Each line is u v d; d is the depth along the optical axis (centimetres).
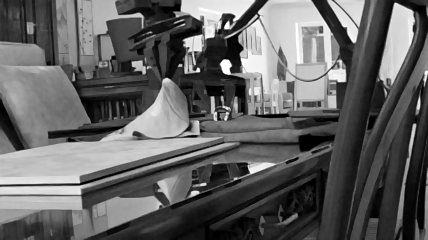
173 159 76.0
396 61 1185.2
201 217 53.3
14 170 66.5
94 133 149.4
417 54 55.6
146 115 107.4
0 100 209.6
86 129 149.4
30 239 42.0
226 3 1071.1
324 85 954.4
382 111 58.5
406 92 59.8
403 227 108.8
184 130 105.6
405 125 76.2
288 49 1274.3
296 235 84.0
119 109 234.1
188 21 103.1
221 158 86.6
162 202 53.5
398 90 57.3
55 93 217.0
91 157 75.0
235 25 141.6
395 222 80.9
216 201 55.9
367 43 46.2
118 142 97.4
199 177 68.3
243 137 101.6
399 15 1156.9
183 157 77.7
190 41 953.8
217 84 134.7
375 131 59.3
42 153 86.7
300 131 97.5
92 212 51.0
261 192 66.4
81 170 61.7
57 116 213.1
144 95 158.0
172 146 83.4
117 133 101.3
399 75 56.9
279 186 74.0
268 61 1283.2
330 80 1161.7
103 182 59.8
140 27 526.9
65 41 670.6
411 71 56.4
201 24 105.1
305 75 968.2
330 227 51.3
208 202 54.4
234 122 104.2
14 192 59.2
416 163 104.7
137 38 111.2
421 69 61.1
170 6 105.9
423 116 102.3
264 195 69.1
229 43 142.8
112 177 62.3
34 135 201.5
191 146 83.3
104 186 60.0
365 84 47.3
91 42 715.6
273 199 74.0
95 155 77.3
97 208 52.8
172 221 48.6
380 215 81.3
